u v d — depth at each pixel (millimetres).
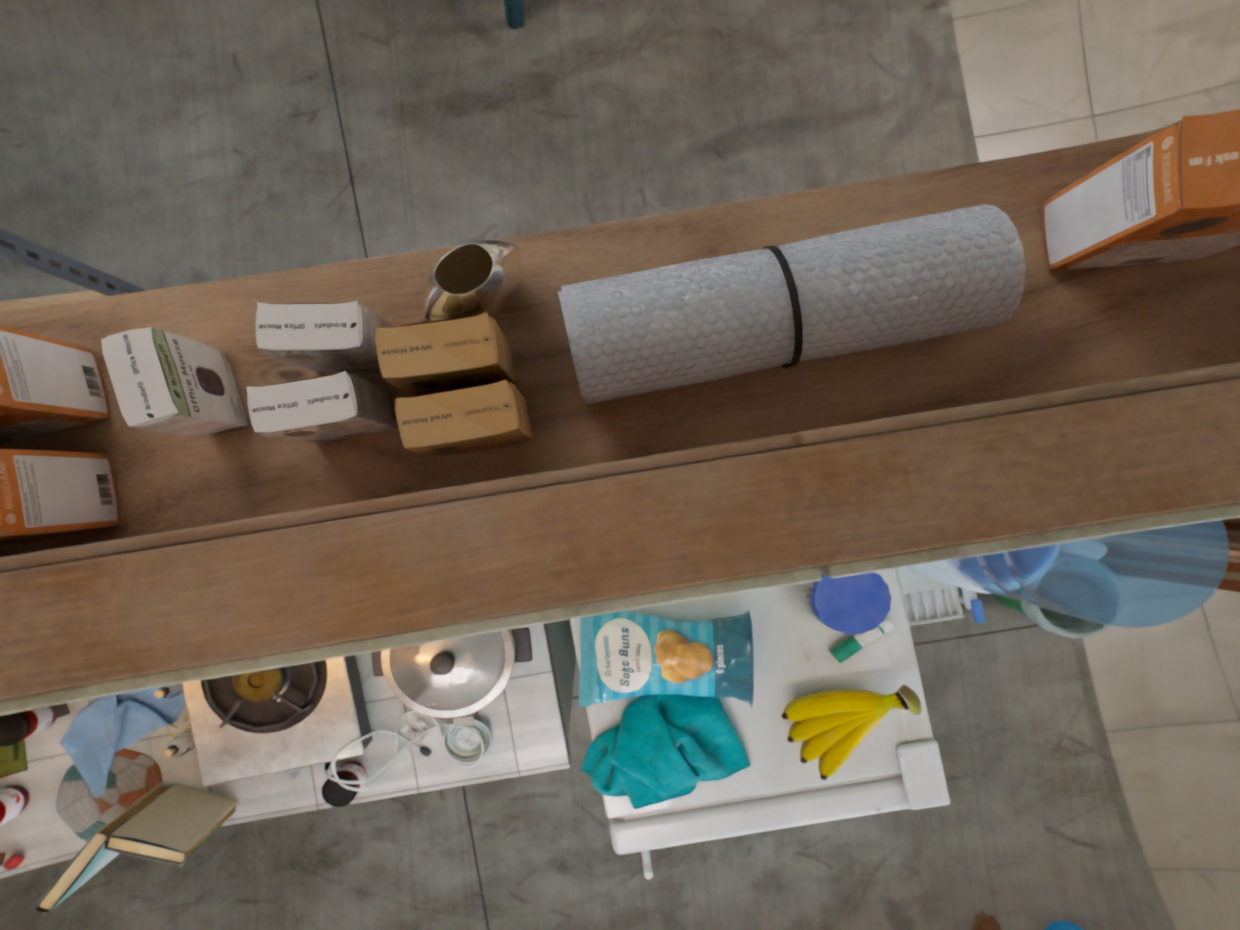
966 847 2339
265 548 282
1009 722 2354
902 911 2331
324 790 1479
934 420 286
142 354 567
